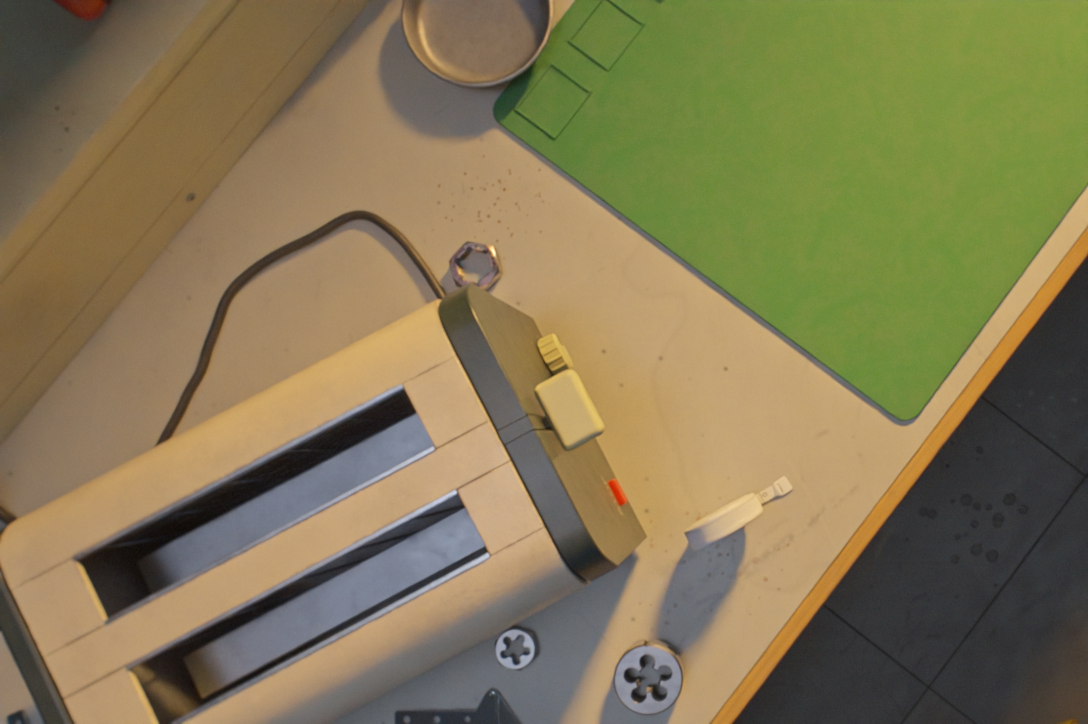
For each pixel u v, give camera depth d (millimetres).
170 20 537
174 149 612
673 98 675
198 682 523
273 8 605
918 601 1499
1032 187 671
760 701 1487
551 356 605
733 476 658
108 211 598
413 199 672
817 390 663
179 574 527
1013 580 1502
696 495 657
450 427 475
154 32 537
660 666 648
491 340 484
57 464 657
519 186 673
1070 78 677
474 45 673
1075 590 1501
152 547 555
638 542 599
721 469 658
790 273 666
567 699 646
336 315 666
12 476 657
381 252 669
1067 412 1523
